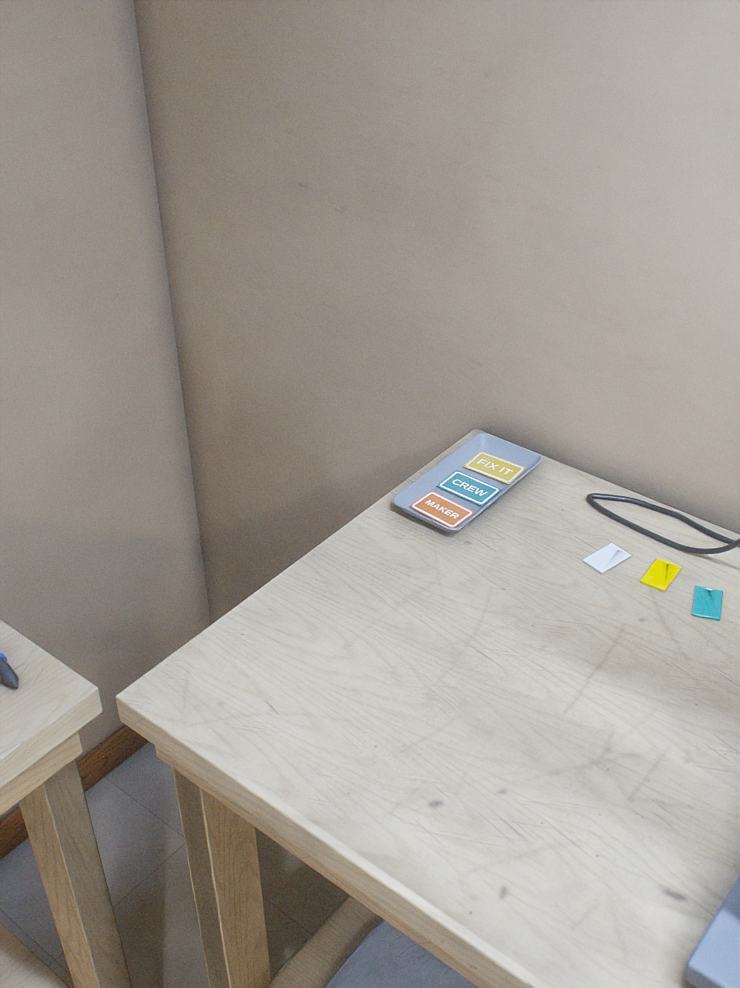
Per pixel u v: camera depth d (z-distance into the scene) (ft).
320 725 3.482
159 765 7.107
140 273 5.728
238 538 6.659
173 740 3.458
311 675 3.661
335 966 4.919
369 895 3.102
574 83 3.867
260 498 6.310
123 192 5.443
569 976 2.792
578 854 3.087
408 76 4.300
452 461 4.611
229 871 4.194
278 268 5.299
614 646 3.764
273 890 6.354
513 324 4.544
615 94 3.789
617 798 3.244
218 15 4.783
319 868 3.387
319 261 5.097
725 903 2.831
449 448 4.768
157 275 5.828
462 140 4.279
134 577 6.586
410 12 4.158
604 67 3.769
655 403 4.280
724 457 4.194
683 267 3.931
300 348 5.471
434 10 4.088
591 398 4.466
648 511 4.389
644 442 4.400
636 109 3.766
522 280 4.410
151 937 6.117
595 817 3.189
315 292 5.212
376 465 5.520
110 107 5.194
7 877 6.435
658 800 3.237
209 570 7.059
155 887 6.375
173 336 6.092
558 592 3.994
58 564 6.042
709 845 3.109
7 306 5.151
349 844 3.119
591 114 3.881
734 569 4.093
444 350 4.858
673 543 4.188
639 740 3.424
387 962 4.816
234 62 4.852
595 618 3.880
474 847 3.108
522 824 3.171
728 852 3.089
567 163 4.033
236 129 5.039
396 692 3.596
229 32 4.788
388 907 3.062
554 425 4.657
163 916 6.222
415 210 4.592
